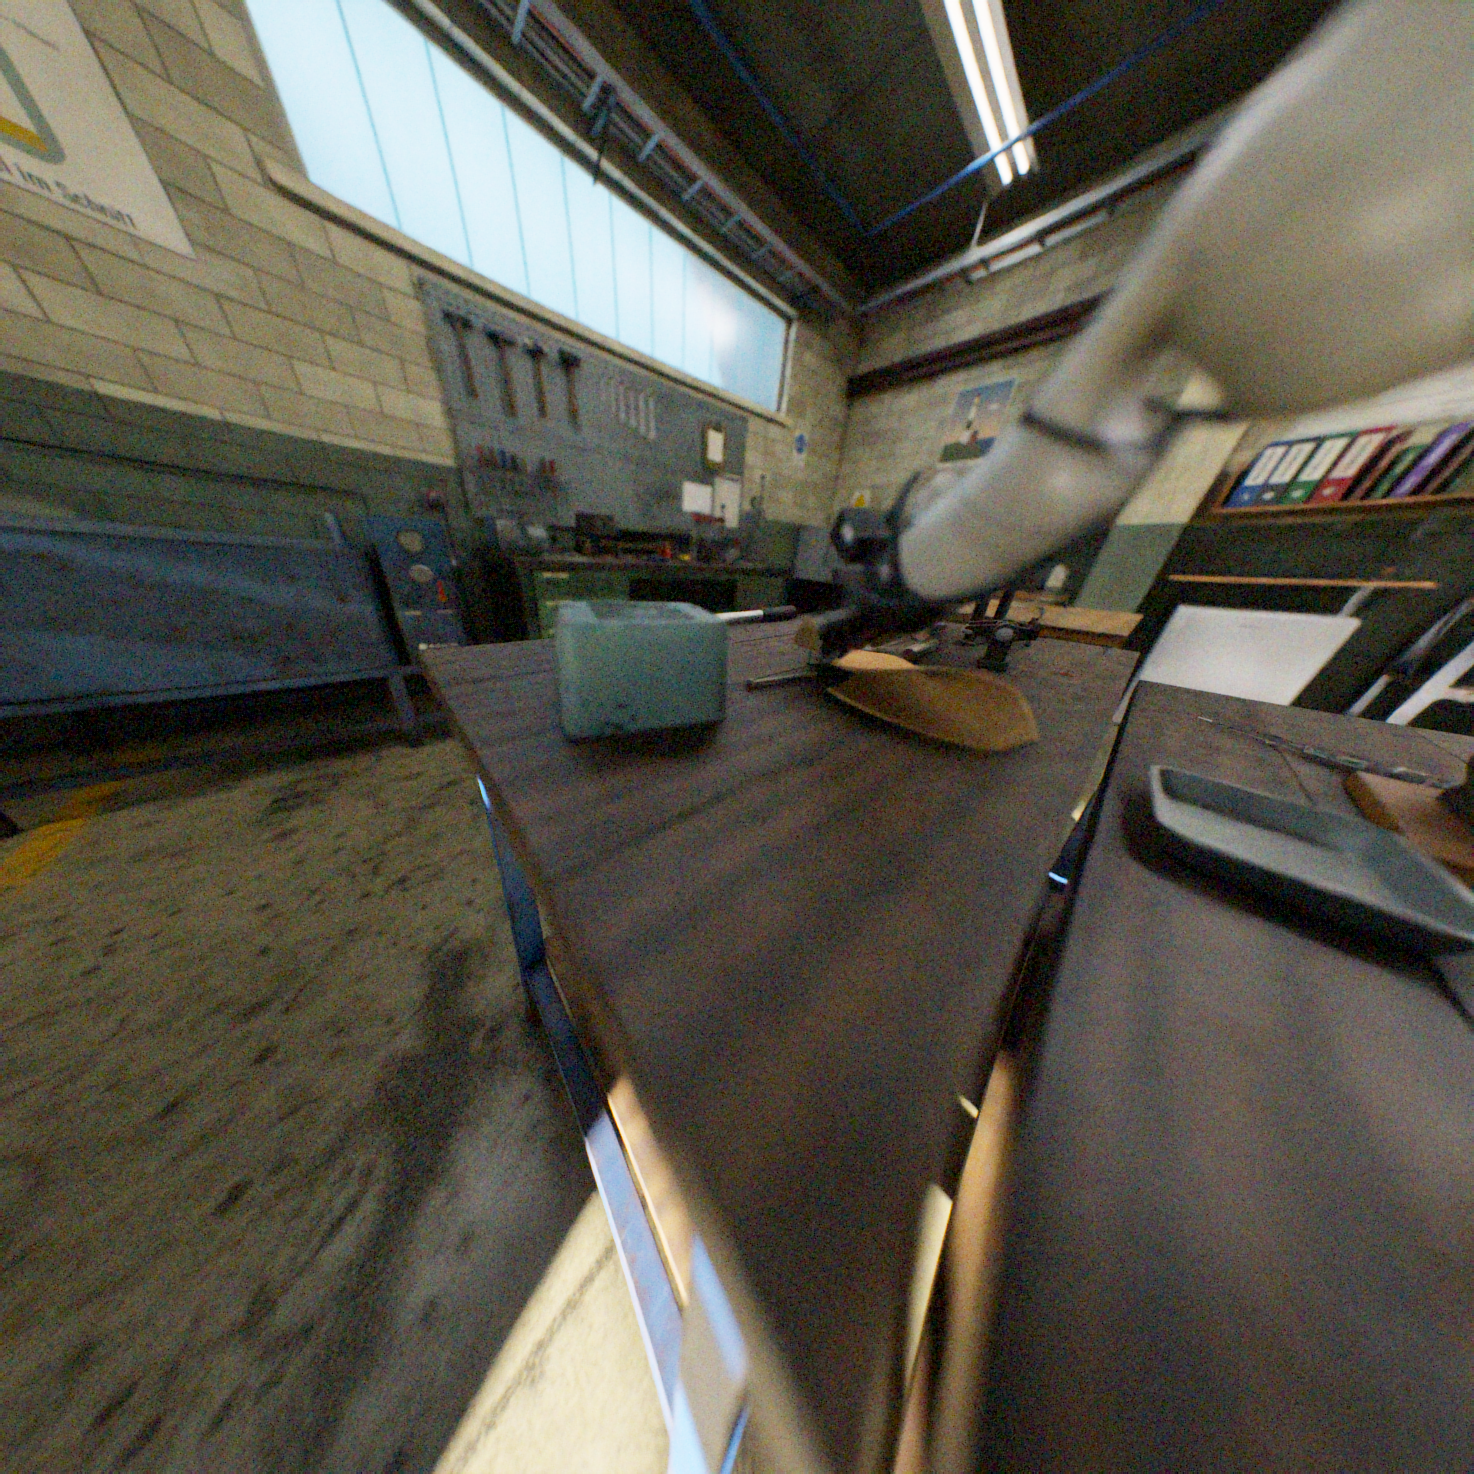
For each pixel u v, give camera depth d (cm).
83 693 123.1
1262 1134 18.0
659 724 35.6
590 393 241.3
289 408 173.8
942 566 25.1
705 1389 26.7
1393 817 39.0
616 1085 60.4
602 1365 53.8
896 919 18.8
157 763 136.4
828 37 207.6
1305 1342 14.0
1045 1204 15.3
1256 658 222.0
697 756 31.6
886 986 15.9
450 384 200.1
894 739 37.3
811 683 51.5
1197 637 233.9
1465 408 207.2
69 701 122.3
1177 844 32.6
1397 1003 24.2
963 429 336.4
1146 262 14.8
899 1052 13.9
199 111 148.3
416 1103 72.9
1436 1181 17.8
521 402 220.7
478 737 32.1
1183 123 243.2
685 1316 27.6
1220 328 14.4
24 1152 70.1
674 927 17.5
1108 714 48.2
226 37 148.6
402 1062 77.9
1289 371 13.7
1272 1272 15.0
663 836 22.8
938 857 22.9
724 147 251.2
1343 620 203.8
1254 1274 14.8
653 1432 51.0
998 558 23.1
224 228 155.1
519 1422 51.3
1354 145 11.9
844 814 25.9
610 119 205.8
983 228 301.7
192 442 162.8
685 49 215.5
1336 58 12.0
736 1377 21.4
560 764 29.2
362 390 184.5
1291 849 35.7
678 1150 11.5
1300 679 214.7
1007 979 16.7
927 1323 46.2
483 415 211.9
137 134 143.6
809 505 415.5
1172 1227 15.3
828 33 206.4
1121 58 216.0
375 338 182.5
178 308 153.8
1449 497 197.3
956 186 272.1
